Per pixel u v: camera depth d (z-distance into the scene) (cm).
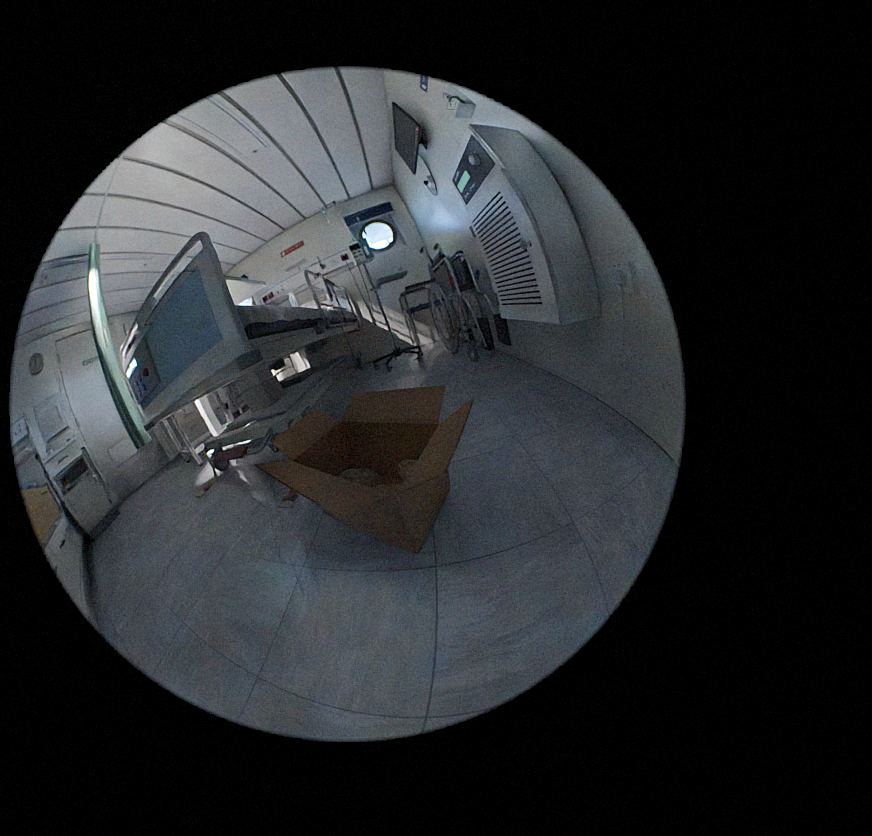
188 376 56.0
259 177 94.5
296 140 63.8
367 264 208.0
